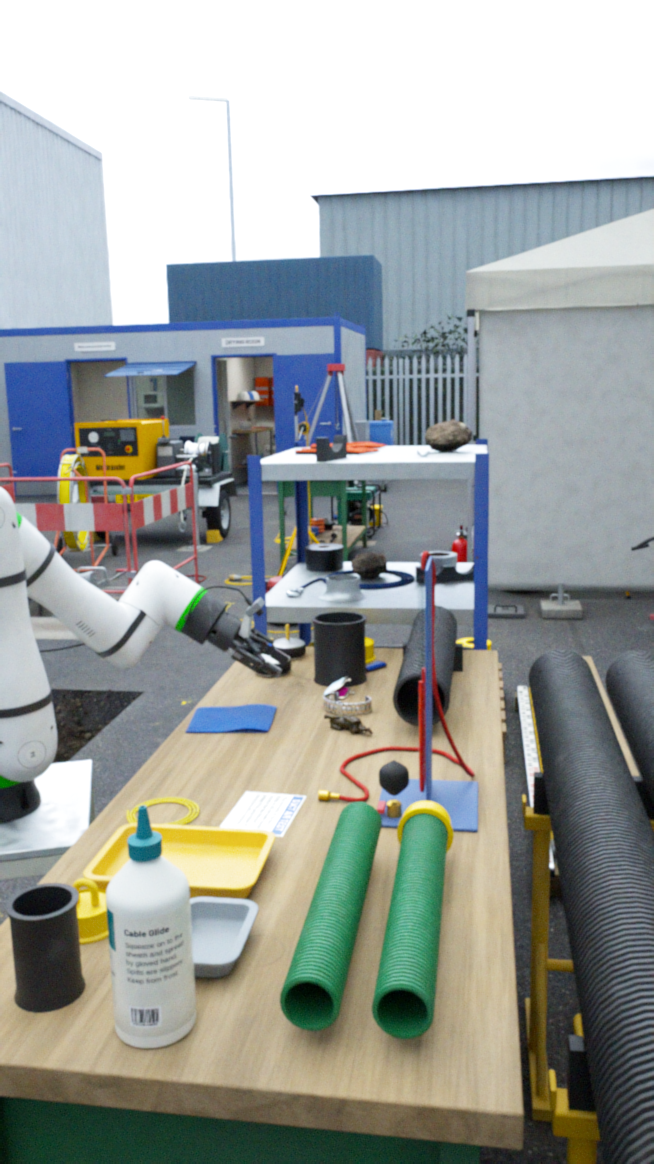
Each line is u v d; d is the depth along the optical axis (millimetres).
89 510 6247
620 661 2598
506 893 1274
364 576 2867
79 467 8905
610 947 1281
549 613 6358
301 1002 1009
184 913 985
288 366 13885
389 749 1779
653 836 1632
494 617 6428
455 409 17782
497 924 1201
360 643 2172
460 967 1115
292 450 2968
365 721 1942
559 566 6867
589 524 6777
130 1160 1060
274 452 17066
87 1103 965
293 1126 984
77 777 1992
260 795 1596
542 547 6857
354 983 1089
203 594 1975
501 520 6874
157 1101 951
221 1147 1037
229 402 15416
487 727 1892
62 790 1929
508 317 6600
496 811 1519
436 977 1011
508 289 6498
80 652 5810
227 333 14055
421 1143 997
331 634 2147
